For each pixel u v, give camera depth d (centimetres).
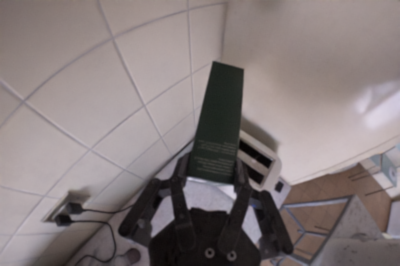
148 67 22.5
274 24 20.2
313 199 130.5
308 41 18.3
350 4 9.8
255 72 31.4
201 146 15.2
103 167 29.2
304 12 15.3
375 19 8.6
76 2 8.3
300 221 121.0
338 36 14.2
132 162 37.7
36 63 9.0
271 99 33.6
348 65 15.8
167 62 24.9
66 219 23.9
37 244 20.6
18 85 8.4
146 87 25.3
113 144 27.7
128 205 47.9
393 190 116.7
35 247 20.2
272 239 8.6
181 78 31.2
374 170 134.1
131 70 20.4
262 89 33.5
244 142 39.7
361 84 15.8
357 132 21.1
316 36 16.7
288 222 121.1
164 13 17.1
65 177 21.3
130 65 19.6
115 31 14.1
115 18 12.9
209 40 28.7
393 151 100.3
